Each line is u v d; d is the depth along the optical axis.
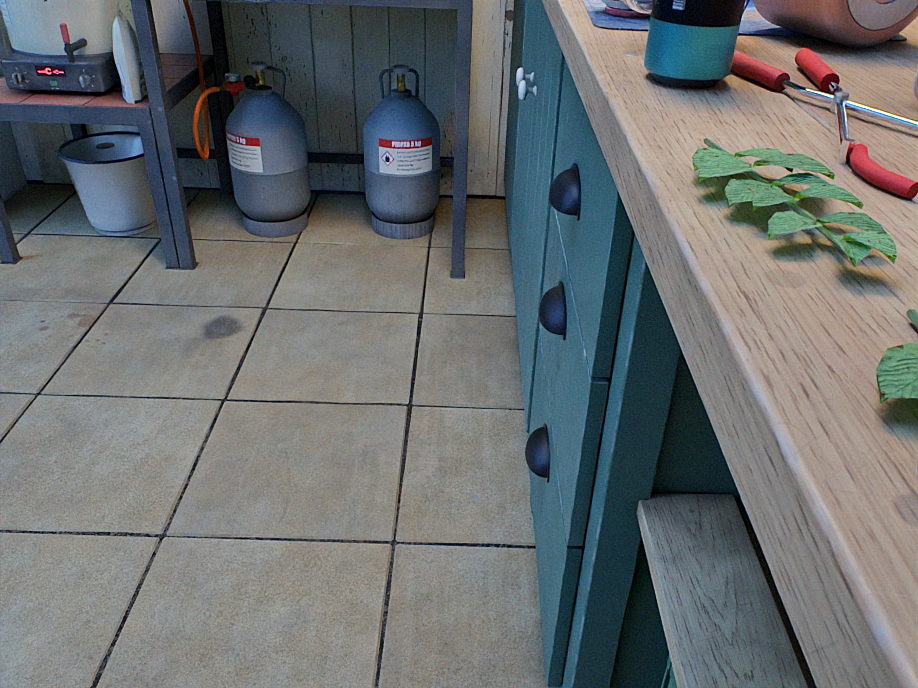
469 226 2.497
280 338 1.910
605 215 0.667
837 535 0.183
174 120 2.567
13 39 2.018
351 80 2.490
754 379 0.236
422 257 2.300
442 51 2.438
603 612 0.821
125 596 1.253
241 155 2.239
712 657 0.592
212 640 1.189
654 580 0.668
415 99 2.253
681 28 0.496
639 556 0.794
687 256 0.308
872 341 0.255
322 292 2.107
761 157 0.376
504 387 1.764
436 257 2.303
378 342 1.908
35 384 1.721
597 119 0.532
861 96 0.515
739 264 0.300
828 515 0.188
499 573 1.315
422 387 1.755
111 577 1.284
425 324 1.984
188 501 1.436
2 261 2.190
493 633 1.215
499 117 2.549
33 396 1.688
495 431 1.632
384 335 1.936
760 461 0.226
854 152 0.392
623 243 0.642
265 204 2.308
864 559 0.176
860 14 0.607
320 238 2.392
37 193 2.618
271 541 1.359
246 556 1.329
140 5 1.823
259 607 1.242
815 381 0.235
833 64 0.591
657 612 0.840
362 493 1.466
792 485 0.204
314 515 1.415
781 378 0.236
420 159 2.265
